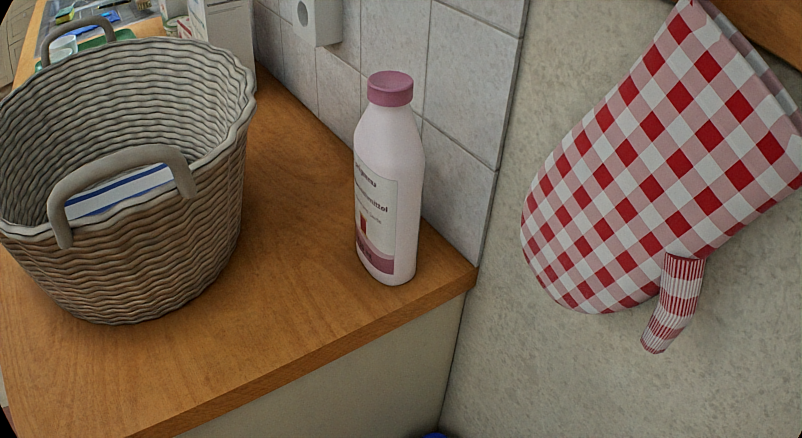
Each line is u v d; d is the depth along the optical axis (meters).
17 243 0.394
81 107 0.672
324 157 0.800
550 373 0.586
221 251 0.575
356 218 0.598
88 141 0.695
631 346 0.457
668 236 0.317
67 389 0.455
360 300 0.585
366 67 0.681
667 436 0.446
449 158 0.594
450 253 0.651
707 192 0.280
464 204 0.603
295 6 0.701
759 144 0.238
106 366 0.486
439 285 0.609
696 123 0.271
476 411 0.795
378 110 0.478
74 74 0.647
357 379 0.649
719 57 0.242
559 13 0.394
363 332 0.565
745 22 0.251
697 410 0.403
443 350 0.752
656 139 0.301
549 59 0.423
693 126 0.273
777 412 0.320
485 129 0.520
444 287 0.614
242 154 0.555
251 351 0.522
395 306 0.581
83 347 0.500
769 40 0.241
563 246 0.414
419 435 0.930
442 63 0.539
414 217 0.542
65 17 1.371
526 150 0.491
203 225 0.504
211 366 0.503
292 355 0.522
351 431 0.738
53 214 0.335
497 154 0.519
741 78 0.234
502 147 0.516
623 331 0.460
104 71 0.670
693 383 0.401
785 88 0.255
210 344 0.524
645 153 0.312
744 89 0.234
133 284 0.470
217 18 0.828
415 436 0.920
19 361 0.466
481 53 0.482
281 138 0.838
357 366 0.628
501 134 0.503
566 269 0.421
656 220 0.321
